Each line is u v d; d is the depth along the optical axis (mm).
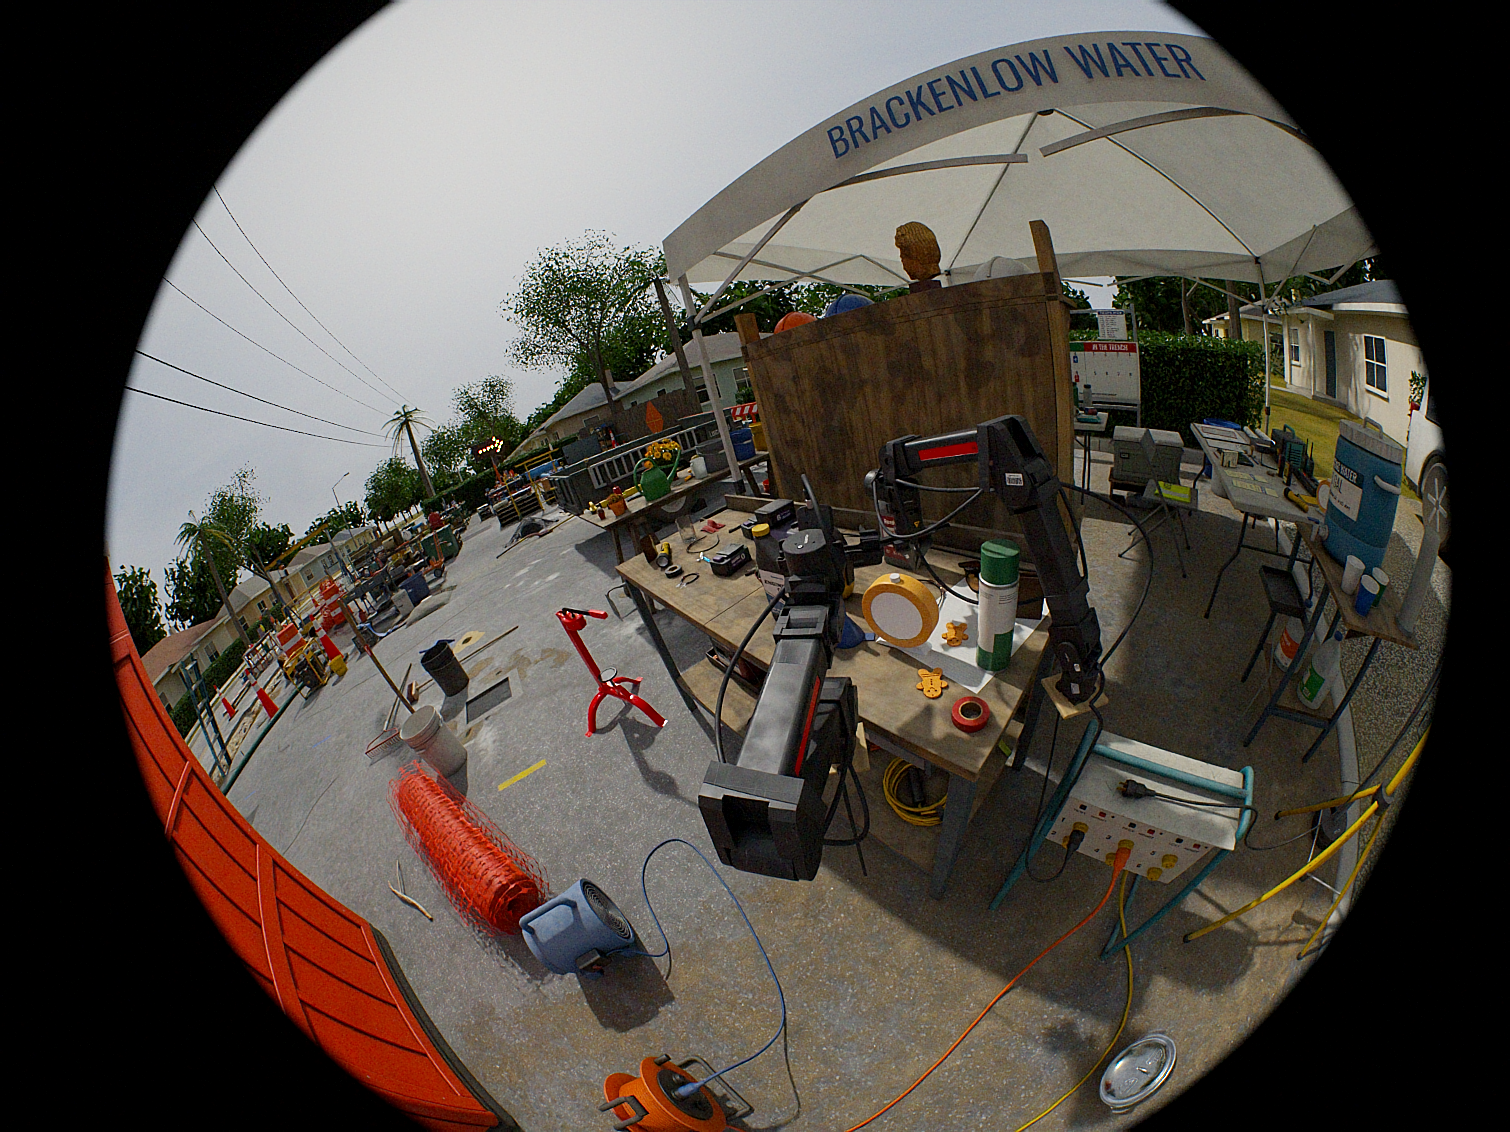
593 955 682
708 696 1634
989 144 1218
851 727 512
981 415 1010
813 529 513
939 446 575
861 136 662
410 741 1455
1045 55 222
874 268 2382
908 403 1171
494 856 984
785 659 406
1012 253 2453
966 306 875
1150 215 1238
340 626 5451
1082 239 1879
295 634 3366
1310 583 720
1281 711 559
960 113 469
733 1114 288
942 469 1194
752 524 1450
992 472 491
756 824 304
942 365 1022
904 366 1114
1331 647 399
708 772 298
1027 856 588
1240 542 1057
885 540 781
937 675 660
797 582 483
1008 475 469
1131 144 761
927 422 1154
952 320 926
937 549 1063
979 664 642
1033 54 237
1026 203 1749
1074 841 559
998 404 955
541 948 643
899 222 1910
